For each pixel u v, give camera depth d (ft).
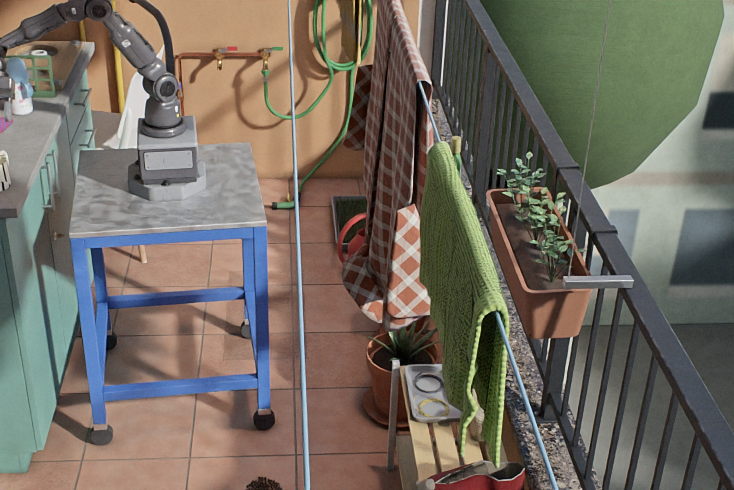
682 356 6.005
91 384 10.052
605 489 7.329
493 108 11.027
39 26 8.837
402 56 4.807
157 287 13.103
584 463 7.930
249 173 10.362
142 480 10.054
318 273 13.500
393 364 9.619
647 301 6.513
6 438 9.870
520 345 9.813
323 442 10.607
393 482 10.120
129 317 12.499
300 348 2.713
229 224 9.446
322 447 10.540
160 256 13.774
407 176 4.702
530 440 8.622
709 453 5.345
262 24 14.677
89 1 8.787
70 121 11.449
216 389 10.357
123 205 9.698
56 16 8.814
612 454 7.166
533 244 7.981
